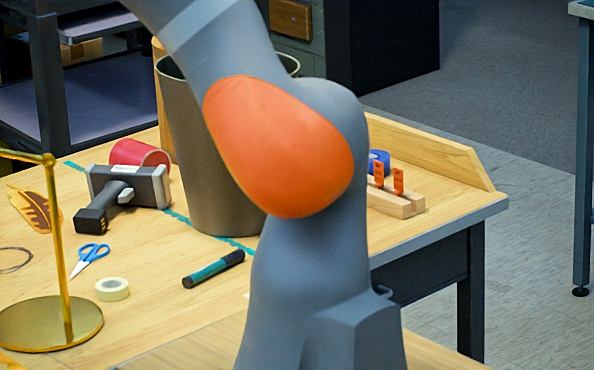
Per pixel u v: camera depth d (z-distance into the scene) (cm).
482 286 292.7
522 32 662.7
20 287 258.6
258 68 198.9
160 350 230.9
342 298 209.4
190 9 199.9
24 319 245.5
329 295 208.4
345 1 574.6
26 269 265.0
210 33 200.0
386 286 275.0
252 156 197.0
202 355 229.0
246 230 272.6
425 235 272.3
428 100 588.0
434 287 284.6
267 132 196.3
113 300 252.1
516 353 403.9
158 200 284.9
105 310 249.4
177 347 231.6
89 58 464.3
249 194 200.3
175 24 200.9
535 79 605.1
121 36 681.5
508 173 517.7
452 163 292.1
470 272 289.5
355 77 590.5
